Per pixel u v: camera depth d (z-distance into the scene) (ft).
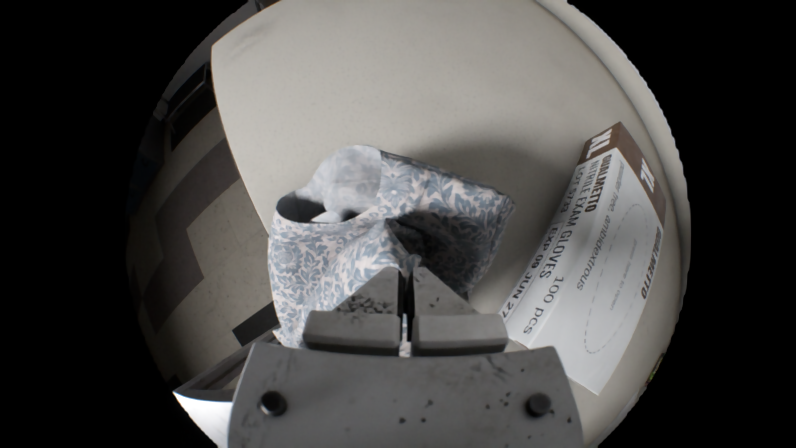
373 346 0.205
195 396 0.594
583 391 0.695
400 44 0.729
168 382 2.698
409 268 0.321
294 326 0.585
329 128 0.680
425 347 0.206
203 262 3.283
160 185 3.228
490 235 0.467
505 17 0.808
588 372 0.467
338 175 0.432
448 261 0.576
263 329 3.322
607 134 0.615
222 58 0.660
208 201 3.370
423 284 0.295
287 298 0.596
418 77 0.721
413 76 0.720
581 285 0.479
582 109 0.791
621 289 0.494
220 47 0.662
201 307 3.207
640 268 0.509
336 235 0.598
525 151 0.735
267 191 0.648
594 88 0.824
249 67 0.670
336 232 0.580
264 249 3.428
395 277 0.306
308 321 0.217
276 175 0.654
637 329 0.747
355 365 0.171
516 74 0.765
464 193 0.415
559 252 0.574
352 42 0.713
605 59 0.829
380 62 0.714
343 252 0.464
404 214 0.442
